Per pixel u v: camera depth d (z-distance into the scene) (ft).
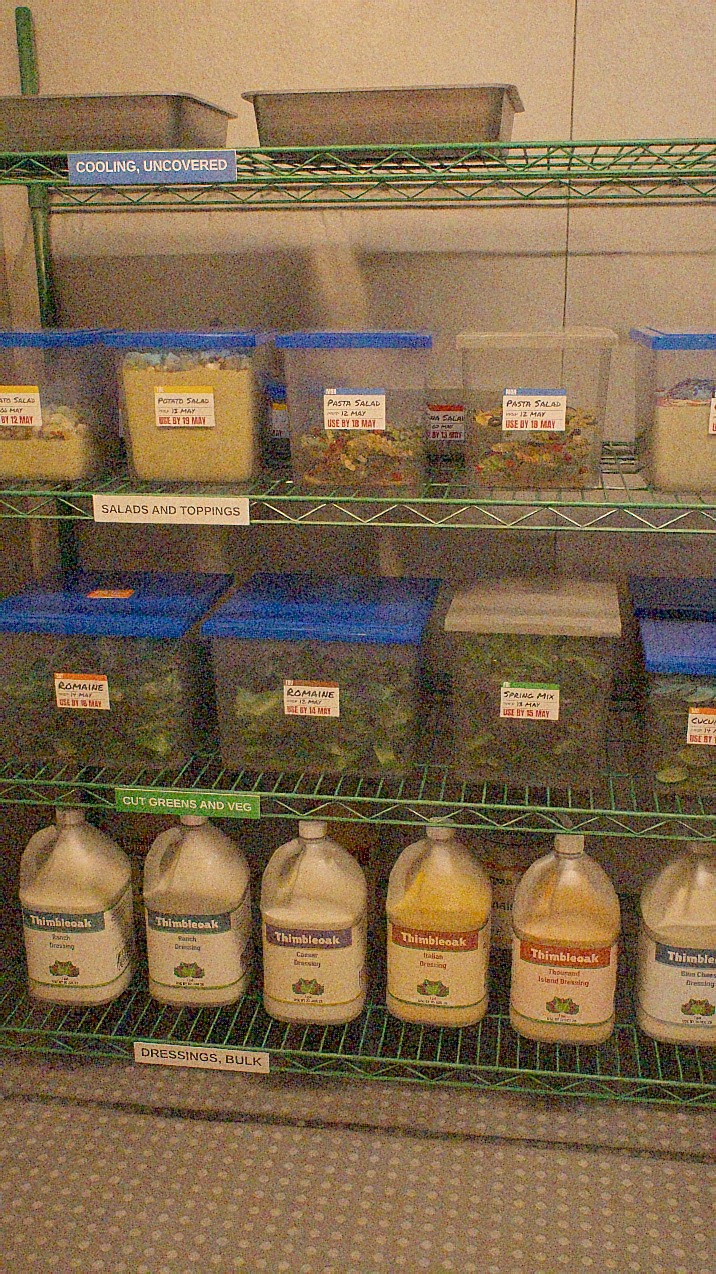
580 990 5.579
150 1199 5.503
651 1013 5.681
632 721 6.797
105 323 6.550
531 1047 6.552
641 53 5.810
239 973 6.000
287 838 7.314
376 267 6.269
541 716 5.189
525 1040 6.611
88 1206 5.465
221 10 6.012
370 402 4.853
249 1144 5.843
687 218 5.995
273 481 5.308
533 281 6.182
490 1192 5.531
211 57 6.082
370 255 6.256
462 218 6.141
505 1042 6.595
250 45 6.040
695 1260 5.146
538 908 5.634
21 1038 6.659
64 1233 5.313
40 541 6.973
